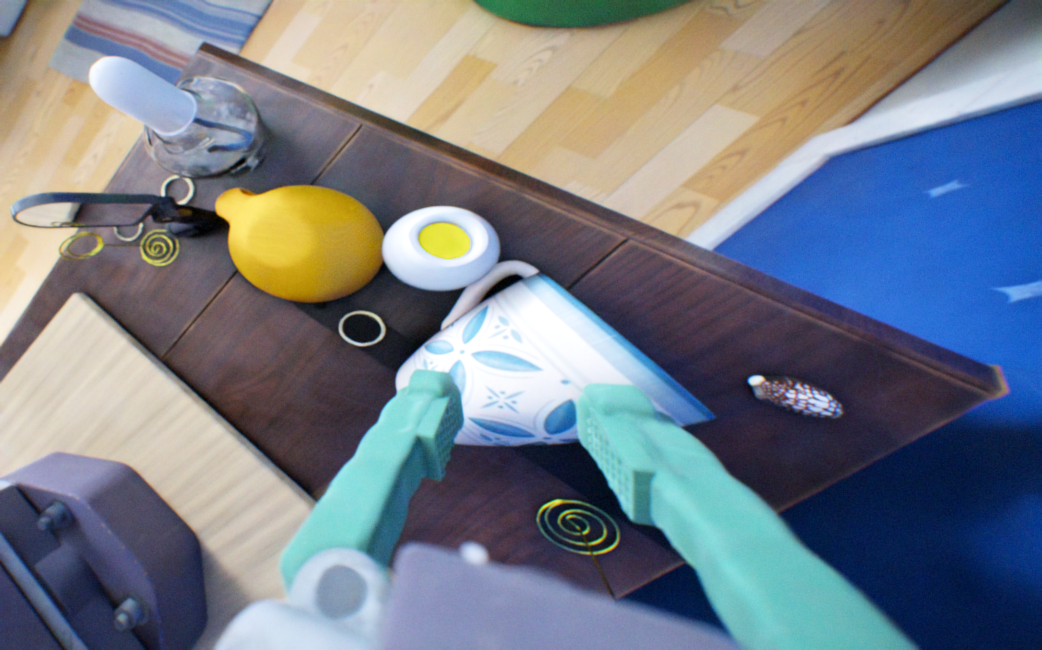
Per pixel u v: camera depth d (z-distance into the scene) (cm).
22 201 16.3
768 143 53.3
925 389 15.5
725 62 54.7
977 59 40.7
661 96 57.4
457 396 13.3
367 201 23.6
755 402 17.4
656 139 57.7
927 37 47.8
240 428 27.3
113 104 17.1
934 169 32.9
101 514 25.2
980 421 18.4
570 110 61.6
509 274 20.1
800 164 48.6
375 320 23.3
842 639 5.1
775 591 5.8
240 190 22.5
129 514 26.1
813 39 51.4
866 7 49.6
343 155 24.1
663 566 18.7
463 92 67.2
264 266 18.6
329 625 5.3
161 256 29.4
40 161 107.0
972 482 17.0
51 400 32.7
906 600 15.8
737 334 17.5
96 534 24.9
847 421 16.3
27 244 109.9
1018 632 13.4
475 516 21.8
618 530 19.2
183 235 27.1
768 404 17.0
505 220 20.9
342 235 18.0
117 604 24.4
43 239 107.4
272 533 25.3
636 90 58.4
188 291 28.6
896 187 34.6
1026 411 17.5
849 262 31.8
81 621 22.7
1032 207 24.4
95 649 22.0
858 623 5.3
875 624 5.3
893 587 16.3
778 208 46.4
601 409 10.8
